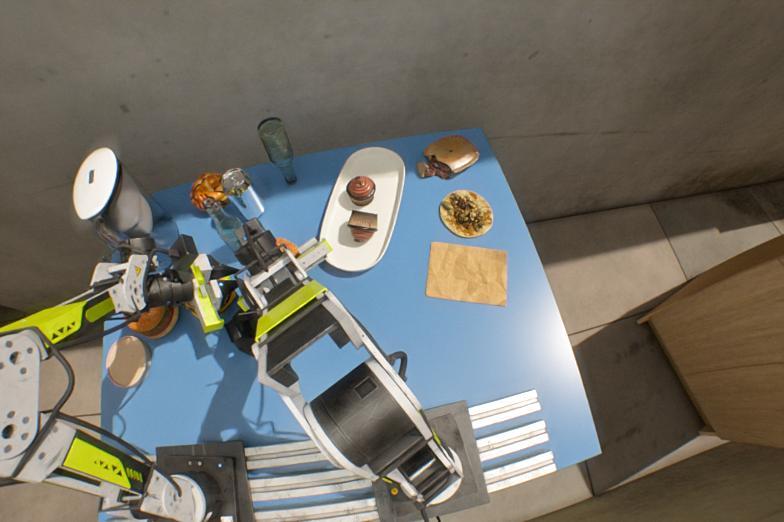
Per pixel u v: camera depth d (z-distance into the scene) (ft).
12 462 0.726
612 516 2.992
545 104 3.004
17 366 0.780
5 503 3.723
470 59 2.451
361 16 1.998
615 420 4.074
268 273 1.476
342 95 2.591
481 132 2.888
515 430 1.828
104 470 0.981
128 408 2.020
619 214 5.382
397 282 2.356
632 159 4.090
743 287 2.789
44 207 2.773
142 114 2.249
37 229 3.020
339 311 0.664
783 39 2.511
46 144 2.189
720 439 3.521
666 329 3.989
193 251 1.606
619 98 2.999
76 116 2.067
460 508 1.650
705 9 2.147
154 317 2.047
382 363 0.723
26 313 4.910
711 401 3.514
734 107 3.309
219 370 2.137
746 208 5.408
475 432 1.954
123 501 1.182
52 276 3.914
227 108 2.445
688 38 2.371
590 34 2.287
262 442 1.954
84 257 3.716
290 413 2.027
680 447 3.837
